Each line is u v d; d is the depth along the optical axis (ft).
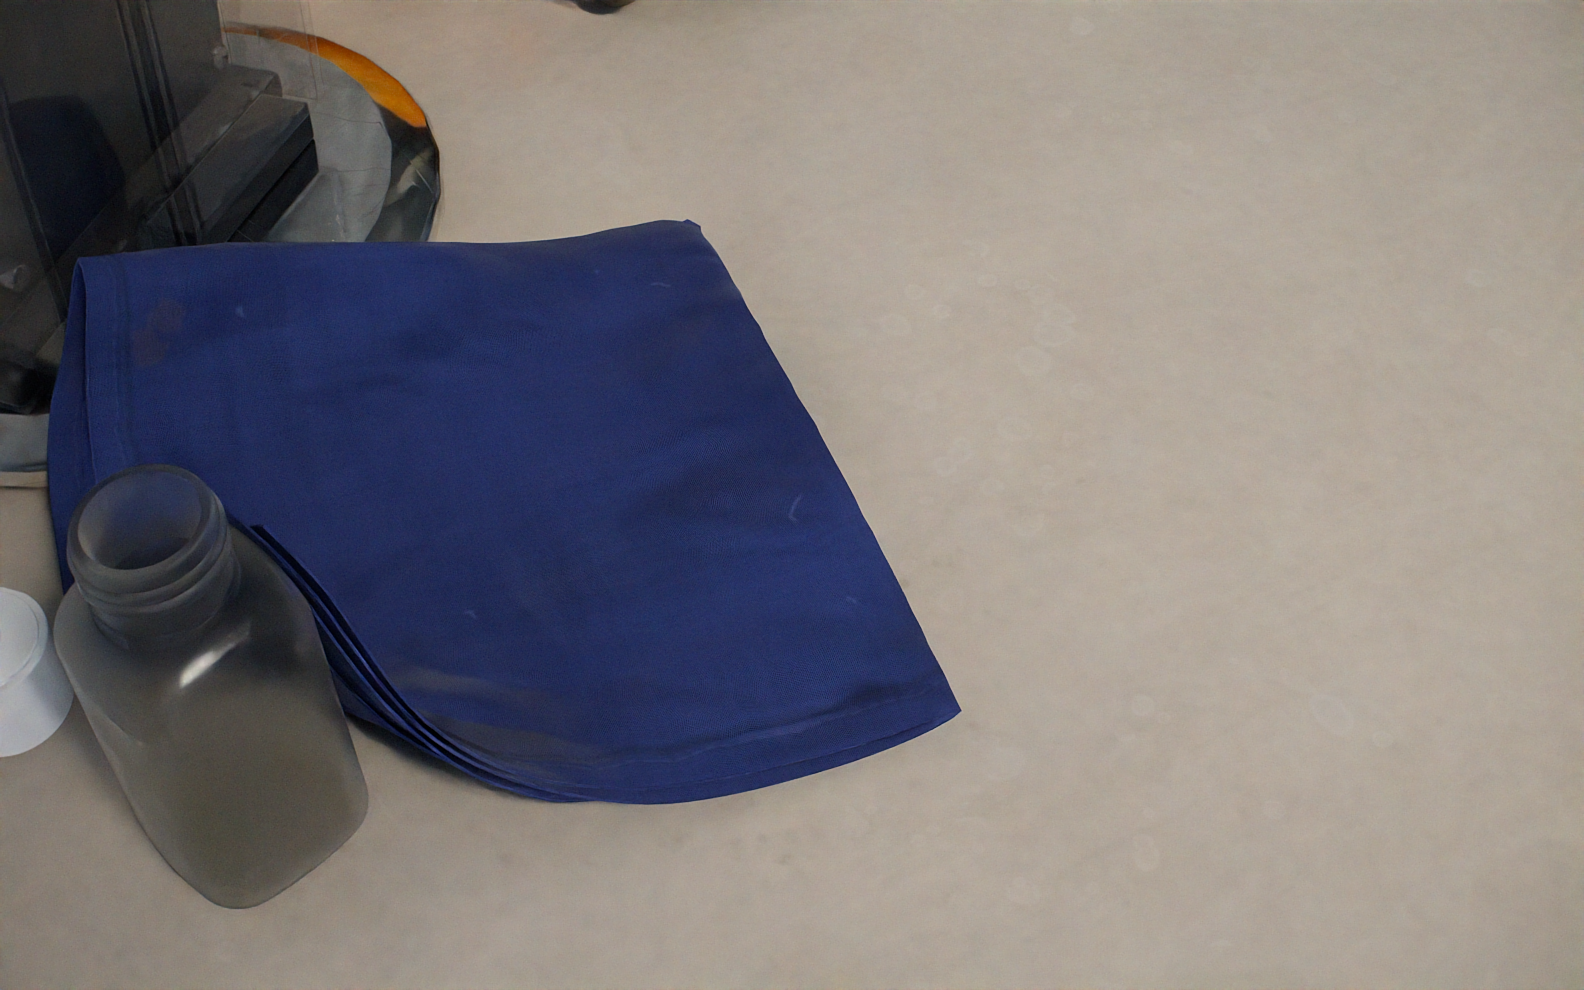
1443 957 0.938
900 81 1.451
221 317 1.138
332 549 1.108
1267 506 1.154
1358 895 0.966
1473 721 1.042
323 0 1.537
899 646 1.052
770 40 1.488
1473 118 1.438
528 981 0.933
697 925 0.957
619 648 1.061
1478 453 1.186
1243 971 0.937
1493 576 1.116
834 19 1.509
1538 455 1.186
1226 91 1.451
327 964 0.936
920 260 1.307
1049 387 1.223
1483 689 1.057
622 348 1.222
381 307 1.193
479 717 1.015
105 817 0.992
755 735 1.021
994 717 1.047
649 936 0.953
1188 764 1.025
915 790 1.015
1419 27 1.526
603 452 1.163
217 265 1.132
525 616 1.076
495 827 0.996
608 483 1.145
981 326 1.262
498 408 1.188
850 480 1.167
